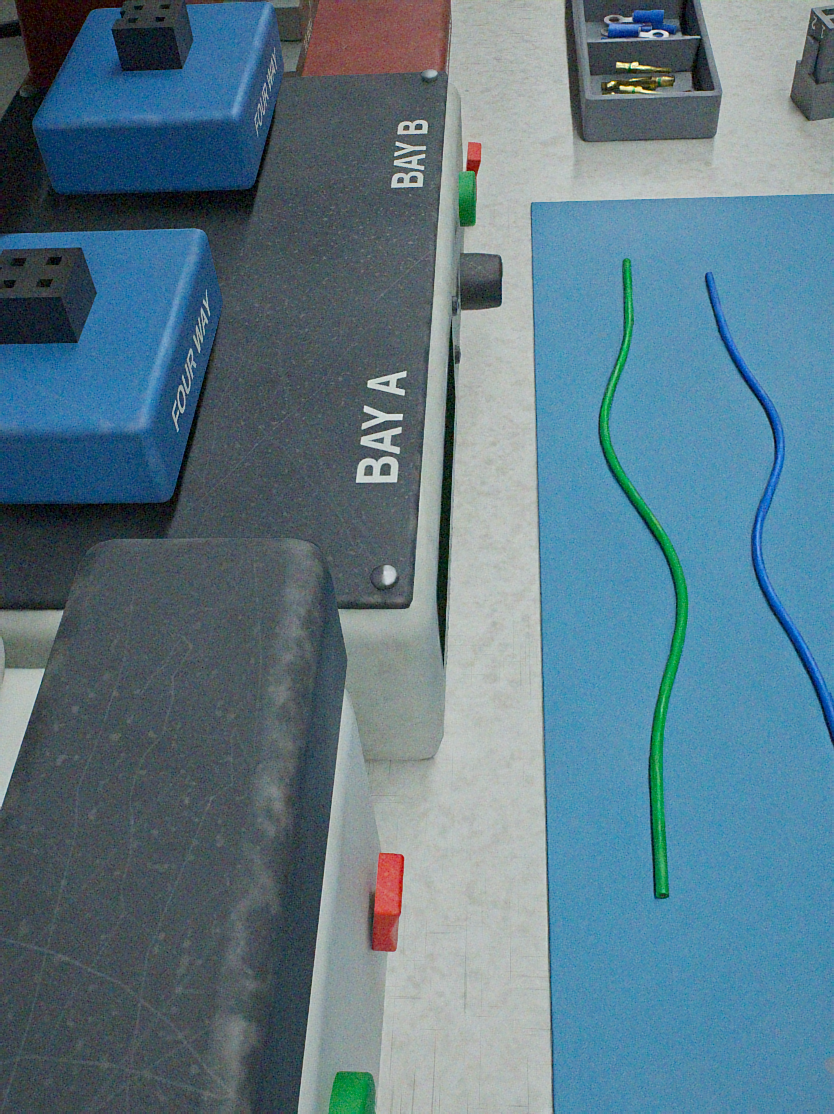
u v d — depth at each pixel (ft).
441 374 0.966
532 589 1.058
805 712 0.945
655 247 1.383
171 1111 0.383
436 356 0.975
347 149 1.173
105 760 0.475
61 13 1.501
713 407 1.192
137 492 0.798
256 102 1.077
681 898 0.848
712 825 0.885
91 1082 0.391
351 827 0.622
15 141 1.228
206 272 0.897
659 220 1.419
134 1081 0.390
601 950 0.827
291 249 1.063
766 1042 0.778
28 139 1.229
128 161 1.053
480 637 1.025
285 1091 0.439
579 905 0.850
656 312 1.301
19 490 0.802
